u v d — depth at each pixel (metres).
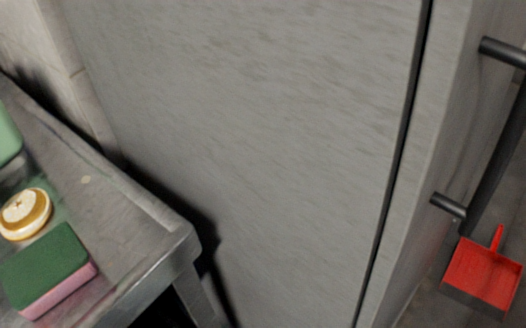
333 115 0.251
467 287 1.253
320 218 0.339
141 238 0.434
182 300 0.531
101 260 0.418
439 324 1.186
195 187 0.487
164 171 0.527
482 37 0.206
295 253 0.416
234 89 0.304
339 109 0.244
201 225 0.564
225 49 0.281
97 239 0.437
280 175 0.338
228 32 0.267
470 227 0.295
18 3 0.466
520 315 1.162
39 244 0.399
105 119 0.577
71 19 0.429
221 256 0.595
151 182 0.598
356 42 0.204
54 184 0.501
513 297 1.208
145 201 0.465
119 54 0.400
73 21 0.429
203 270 0.728
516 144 0.229
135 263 0.413
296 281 0.463
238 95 0.306
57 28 0.454
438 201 0.305
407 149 0.229
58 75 0.526
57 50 0.468
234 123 0.335
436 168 0.261
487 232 1.390
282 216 0.382
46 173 0.516
